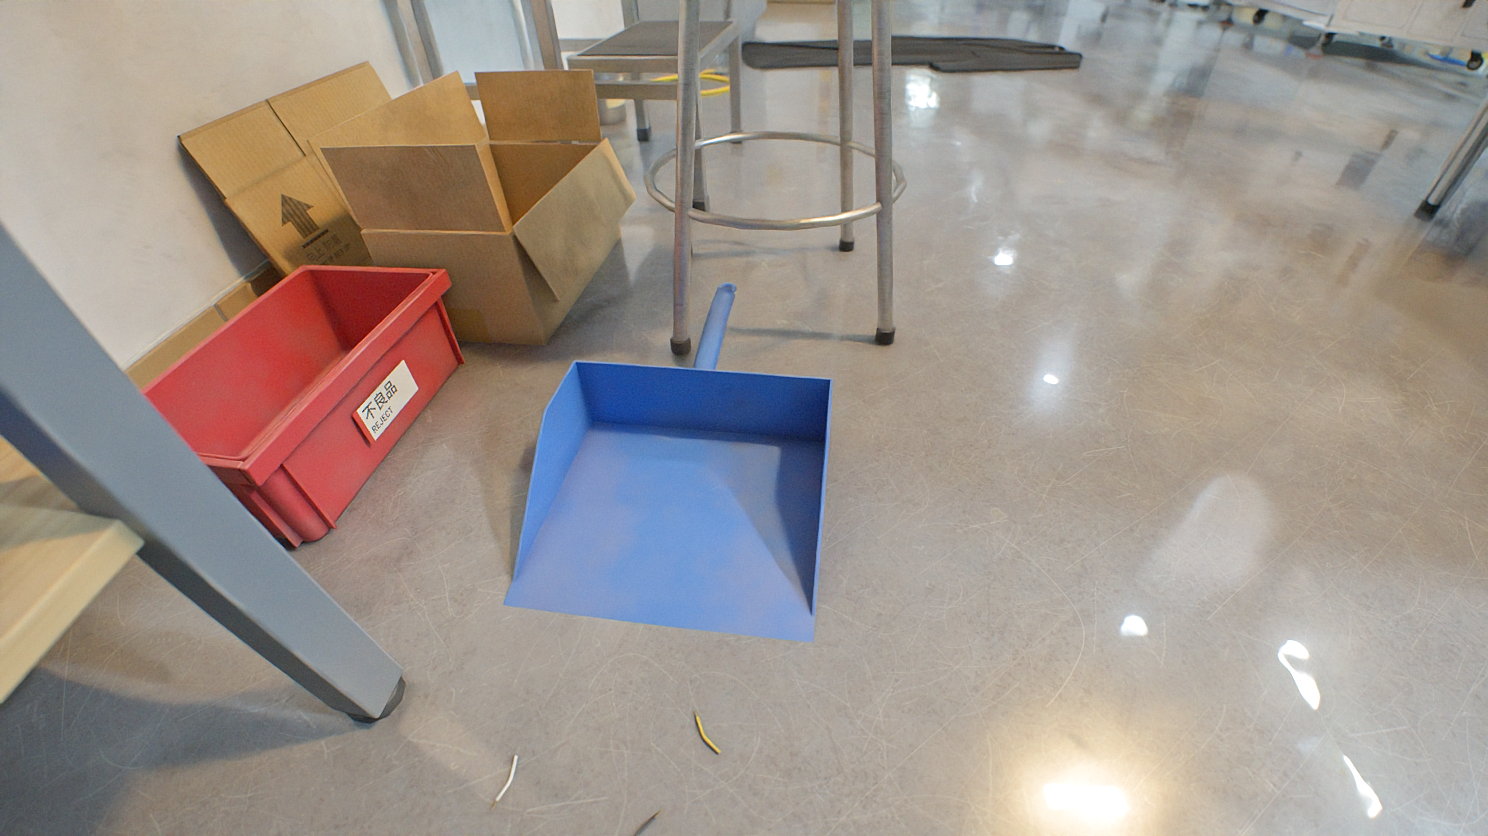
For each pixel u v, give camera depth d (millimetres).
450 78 794
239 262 667
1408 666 423
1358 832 340
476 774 376
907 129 1425
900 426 632
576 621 462
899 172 707
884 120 581
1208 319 799
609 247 923
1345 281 898
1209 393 677
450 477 574
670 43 957
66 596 209
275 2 661
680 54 531
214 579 265
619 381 585
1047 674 431
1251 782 369
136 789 351
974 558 508
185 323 604
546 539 517
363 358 532
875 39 538
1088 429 630
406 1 827
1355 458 597
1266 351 744
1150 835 349
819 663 439
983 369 707
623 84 891
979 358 723
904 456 599
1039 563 504
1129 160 1299
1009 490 566
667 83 885
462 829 352
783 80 1803
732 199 1085
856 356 724
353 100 780
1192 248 967
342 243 746
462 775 376
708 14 1863
